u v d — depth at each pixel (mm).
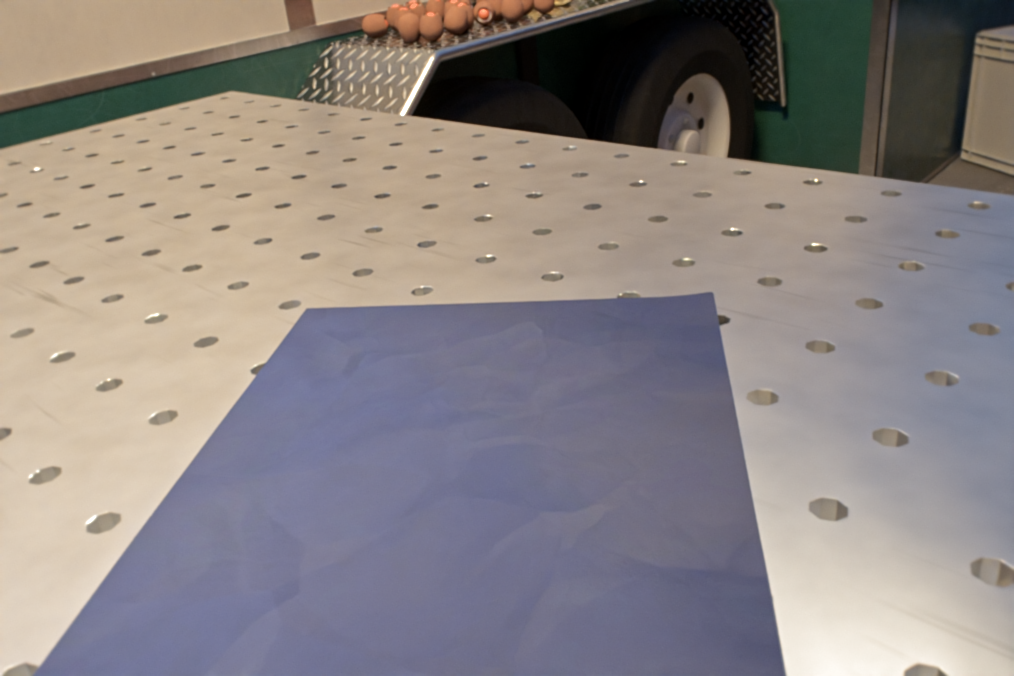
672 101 2390
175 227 635
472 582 284
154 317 500
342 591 286
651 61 2187
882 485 309
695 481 319
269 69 1685
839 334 406
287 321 476
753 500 308
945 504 297
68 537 326
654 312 443
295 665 261
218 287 528
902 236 499
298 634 271
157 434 385
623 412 364
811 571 275
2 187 778
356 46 1710
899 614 257
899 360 381
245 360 439
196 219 647
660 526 299
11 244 635
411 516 317
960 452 321
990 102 2968
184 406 404
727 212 559
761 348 402
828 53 2550
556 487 323
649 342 415
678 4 2657
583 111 2258
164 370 438
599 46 2420
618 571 282
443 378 403
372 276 521
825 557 280
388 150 772
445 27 1690
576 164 683
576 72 2371
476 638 263
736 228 534
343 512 323
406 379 406
